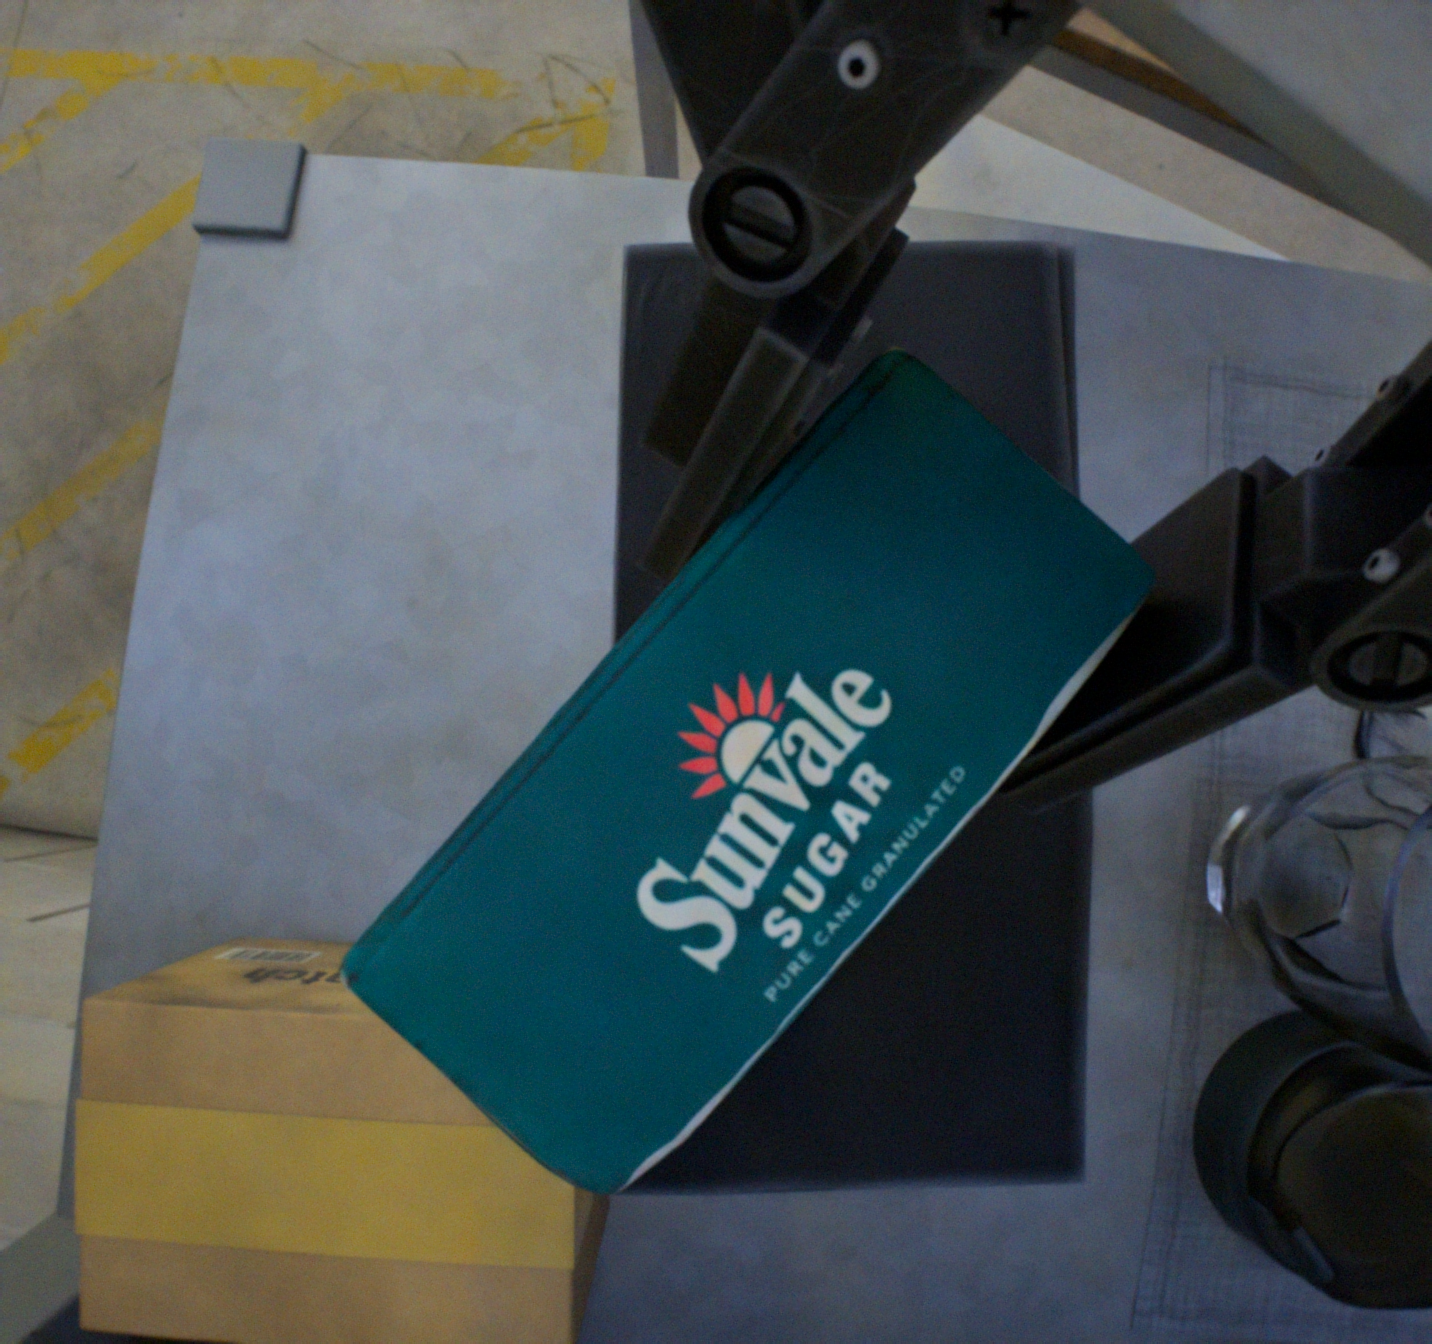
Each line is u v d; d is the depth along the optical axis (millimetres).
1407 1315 248
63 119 1220
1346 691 75
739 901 85
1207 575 85
